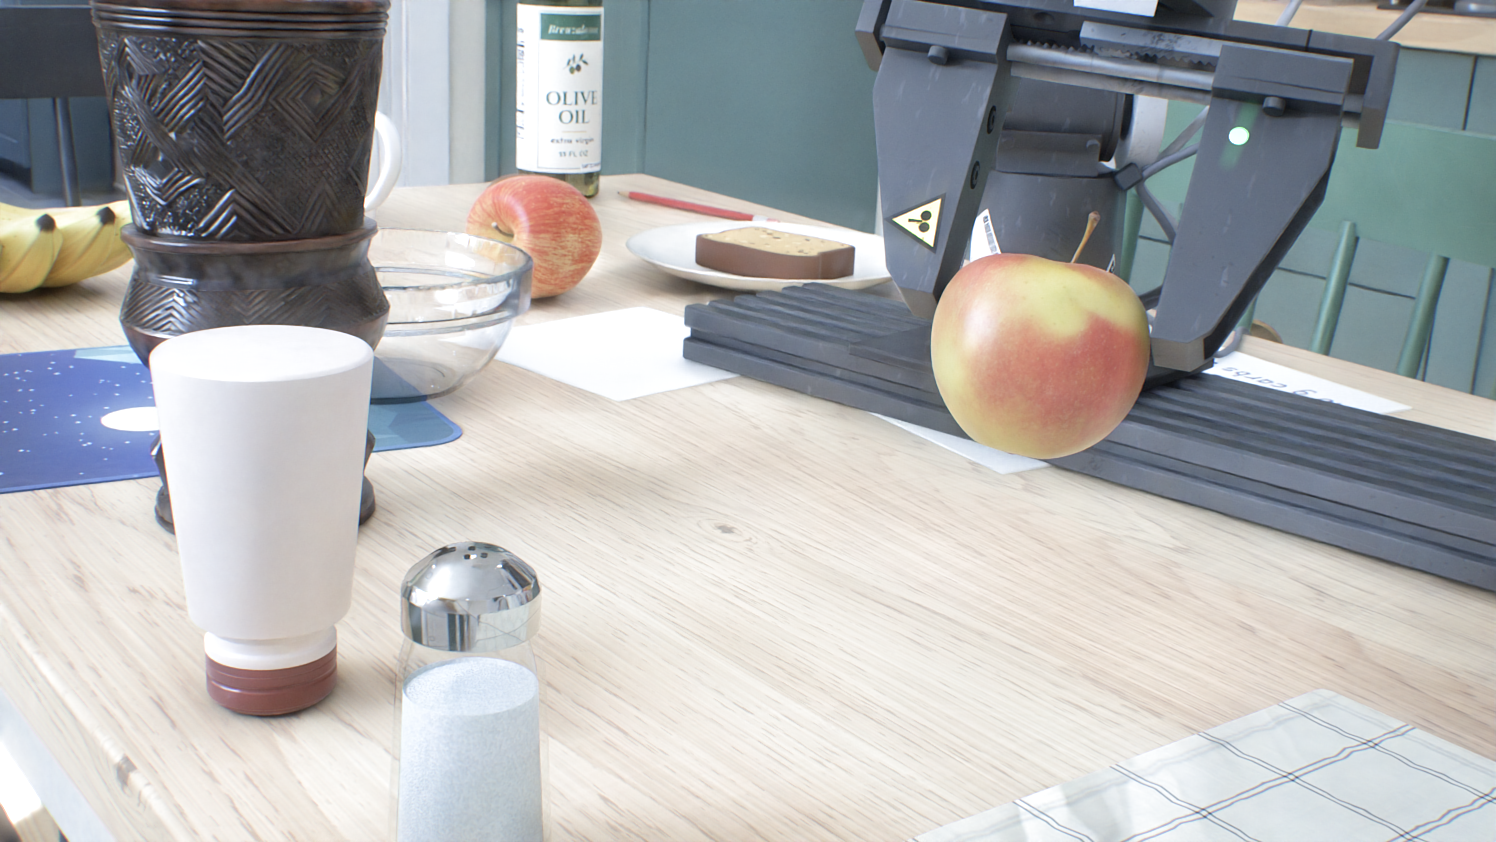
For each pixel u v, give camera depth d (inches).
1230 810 19.16
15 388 32.30
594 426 31.99
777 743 20.21
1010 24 19.97
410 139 141.57
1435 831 18.94
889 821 18.61
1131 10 18.61
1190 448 29.03
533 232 39.89
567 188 41.15
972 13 19.35
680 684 21.61
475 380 34.59
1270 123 18.37
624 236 50.24
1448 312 77.99
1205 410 30.68
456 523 26.71
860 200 141.53
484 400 33.26
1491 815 19.35
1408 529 26.92
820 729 20.62
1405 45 76.98
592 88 54.79
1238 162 18.33
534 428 31.68
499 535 26.30
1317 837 18.68
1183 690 22.20
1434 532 26.65
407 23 139.19
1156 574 26.14
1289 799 19.47
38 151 214.28
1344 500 27.33
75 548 24.92
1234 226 18.14
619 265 46.21
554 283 40.74
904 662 22.59
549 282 40.60
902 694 21.66
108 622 22.52
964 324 18.15
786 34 132.66
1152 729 21.07
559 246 40.22
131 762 19.01
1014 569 26.03
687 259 45.96
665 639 22.91
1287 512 28.03
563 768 19.37
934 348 18.74
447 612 15.77
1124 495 29.69
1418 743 21.00
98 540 25.27
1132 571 26.21
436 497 27.81
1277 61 18.27
